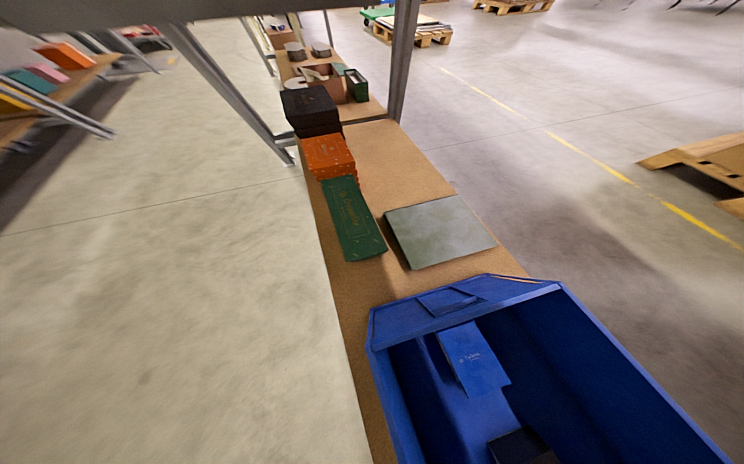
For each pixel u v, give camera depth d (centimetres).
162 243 78.2
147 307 64.0
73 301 65.8
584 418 32.5
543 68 173.0
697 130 112.6
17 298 67.0
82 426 48.1
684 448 20.9
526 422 32.4
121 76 191.3
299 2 22.5
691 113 123.3
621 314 59.0
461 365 33.7
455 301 34.1
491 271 48.6
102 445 46.1
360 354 39.4
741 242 71.5
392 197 63.9
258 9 22.1
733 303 59.9
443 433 31.9
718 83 146.5
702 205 81.6
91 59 154.7
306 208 86.7
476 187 91.3
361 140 83.3
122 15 19.9
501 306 26.6
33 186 100.4
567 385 34.5
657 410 22.0
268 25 306.5
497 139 112.9
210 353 56.1
